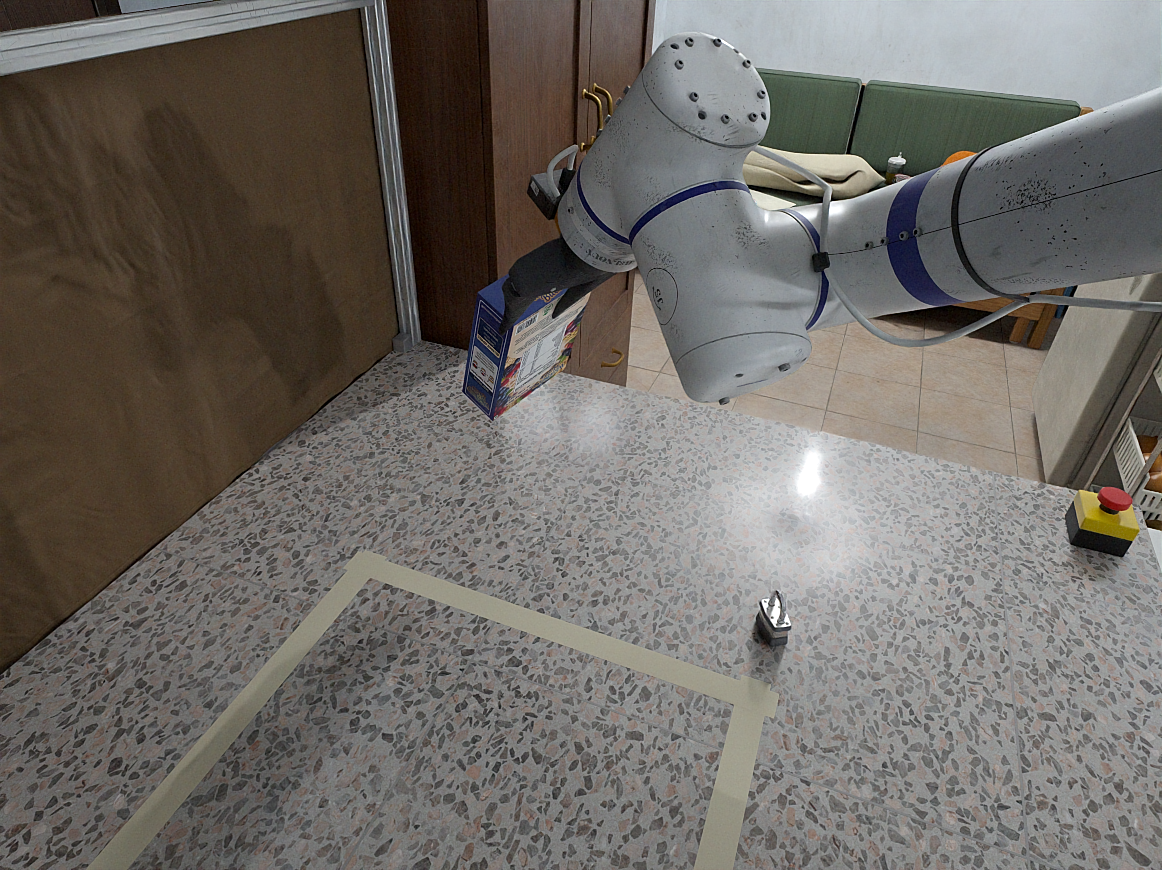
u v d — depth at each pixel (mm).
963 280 506
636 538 1080
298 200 1149
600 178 605
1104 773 809
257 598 969
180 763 787
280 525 1079
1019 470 2456
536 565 1031
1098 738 843
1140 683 904
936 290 532
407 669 889
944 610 988
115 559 984
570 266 720
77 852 713
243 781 774
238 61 981
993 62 3342
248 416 1155
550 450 1241
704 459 1234
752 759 810
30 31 717
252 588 983
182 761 789
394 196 1328
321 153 1172
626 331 2392
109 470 944
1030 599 1008
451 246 1434
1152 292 1884
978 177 476
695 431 1297
